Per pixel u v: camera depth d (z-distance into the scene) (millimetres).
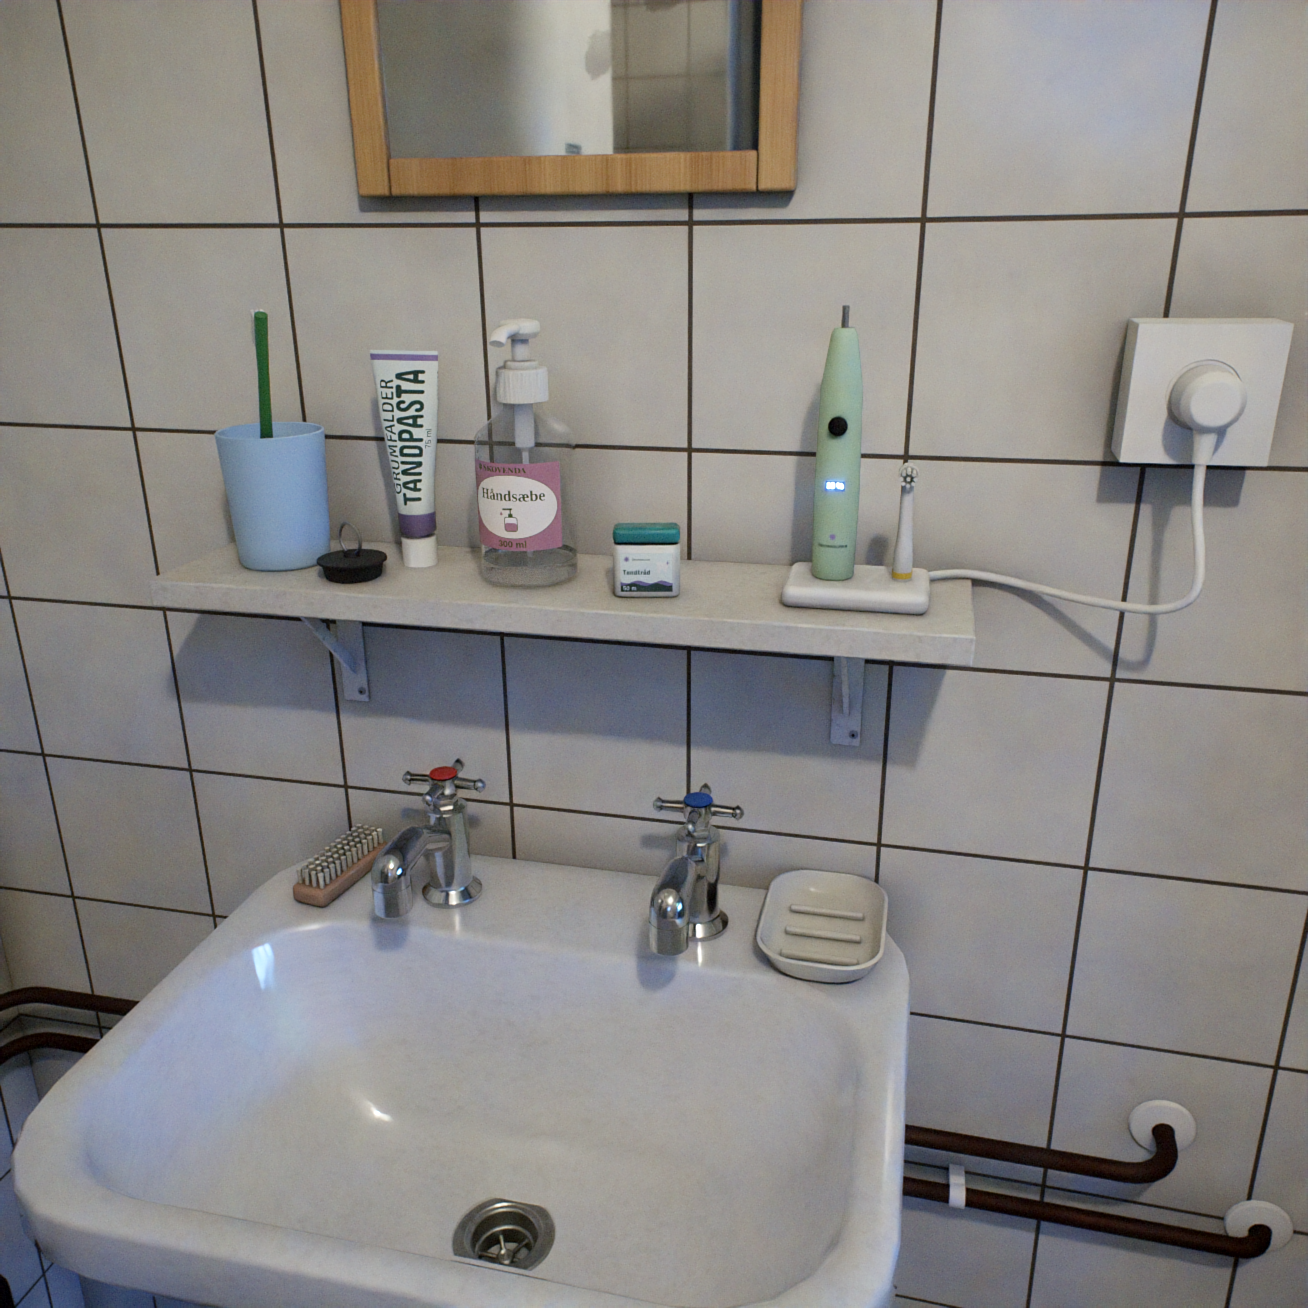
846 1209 634
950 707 837
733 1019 830
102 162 848
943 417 769
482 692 926
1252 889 830
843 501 719
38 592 995
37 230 879
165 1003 797
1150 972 871
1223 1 658
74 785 1061
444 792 880
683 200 761
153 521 943
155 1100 765
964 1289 1016
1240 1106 892
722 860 926
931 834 875
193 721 1004
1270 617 764
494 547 773
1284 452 728
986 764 845
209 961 841
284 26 784
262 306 857
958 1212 990
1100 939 872
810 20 708
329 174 811
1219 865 830
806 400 786
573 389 822
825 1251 633
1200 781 812
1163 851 836
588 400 822
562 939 861
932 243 734
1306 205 681
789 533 821
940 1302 1028
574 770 930
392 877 796
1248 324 672
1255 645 772
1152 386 694
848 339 689
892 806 875
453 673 926
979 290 737
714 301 778
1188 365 687
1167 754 811
